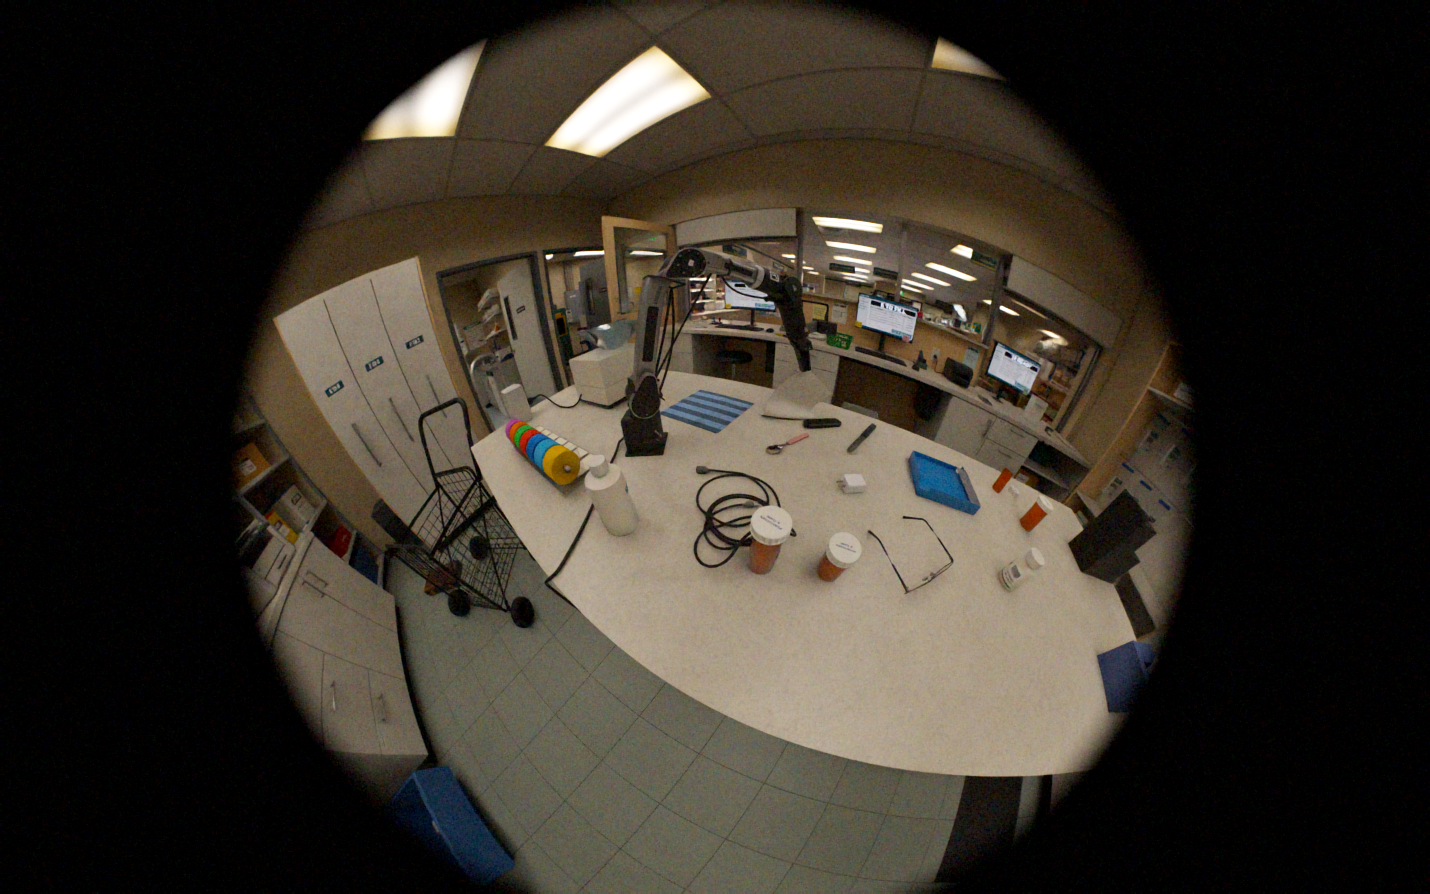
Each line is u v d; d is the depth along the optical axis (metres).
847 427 0.621
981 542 0.289
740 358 2.035
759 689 0.196
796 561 0.332
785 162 0.907
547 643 0.846
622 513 0.346
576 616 0.998
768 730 0.155
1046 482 0.897
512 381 2.723
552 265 3.758
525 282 1.670
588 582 0.304
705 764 0.480
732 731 0.602
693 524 0.393
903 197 0.705
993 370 1.021
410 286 0.448
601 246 2.034
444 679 0.469
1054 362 1.951
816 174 0.893
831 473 0.477
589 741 0.504
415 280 0.457
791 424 0.628
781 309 0.482
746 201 1.304
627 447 0.538
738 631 0.258
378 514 0.714
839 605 0.270
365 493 0.680
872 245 2.963
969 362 1.209
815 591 0.292
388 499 0.669
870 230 2.256
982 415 1.013
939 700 0.125
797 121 0.506
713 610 0.282
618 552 0.349
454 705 0.390
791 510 0.408
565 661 0.793
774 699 0.185
